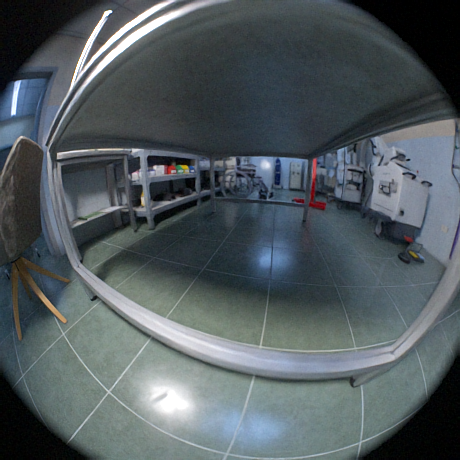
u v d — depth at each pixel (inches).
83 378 7.25
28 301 12.57
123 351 14.09
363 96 6.38
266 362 8.42
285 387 10.48
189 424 6.47
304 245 44.55
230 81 10.31
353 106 9.20
